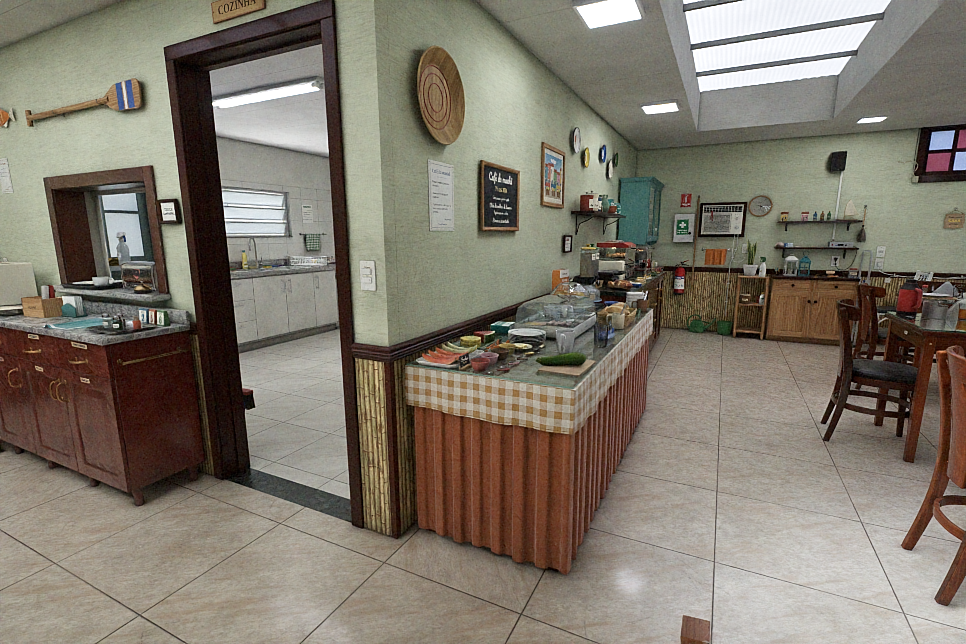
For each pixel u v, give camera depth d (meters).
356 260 1.922
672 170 6.327
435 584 1.811
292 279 5.860
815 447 2.954
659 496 2.410
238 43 2.009
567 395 1.679
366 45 1.730
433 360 1.959
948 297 3.837
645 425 3.302
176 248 2.440
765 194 5.905
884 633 1.582
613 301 3.424
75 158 2.720
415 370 1.960
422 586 1.801
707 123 5.254
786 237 5.883
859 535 2.094
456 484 1.975
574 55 3.032
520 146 2.945
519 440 1.807
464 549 2.011
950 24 2.601
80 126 2.642
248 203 6.003
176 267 2.467
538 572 1.873
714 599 1.731
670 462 2.768
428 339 2.146
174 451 2.448
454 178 2.274
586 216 4.452
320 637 1.574
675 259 6.496
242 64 3.171
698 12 3.351
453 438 1.944
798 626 1.611
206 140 2.336
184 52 2.143
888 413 2.831
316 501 2.377
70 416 2.401
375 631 1.597
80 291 2.753
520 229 3.053
